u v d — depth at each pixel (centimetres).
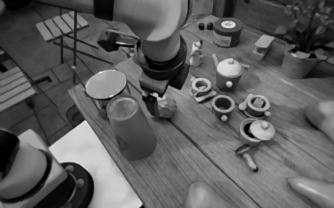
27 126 152.1
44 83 184.1
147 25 16.8
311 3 43.1
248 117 48.6
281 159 41.1
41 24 163.2
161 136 46.8
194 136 46.1
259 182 38.4
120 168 42.4
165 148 44.6
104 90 45.3
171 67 24.3
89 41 227.1
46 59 209.6
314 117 42.6
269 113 44.5
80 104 55.4
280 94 52.7
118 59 200.7
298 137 44.1
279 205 35.6
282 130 45.5
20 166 37.1
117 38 26.5
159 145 45.2
